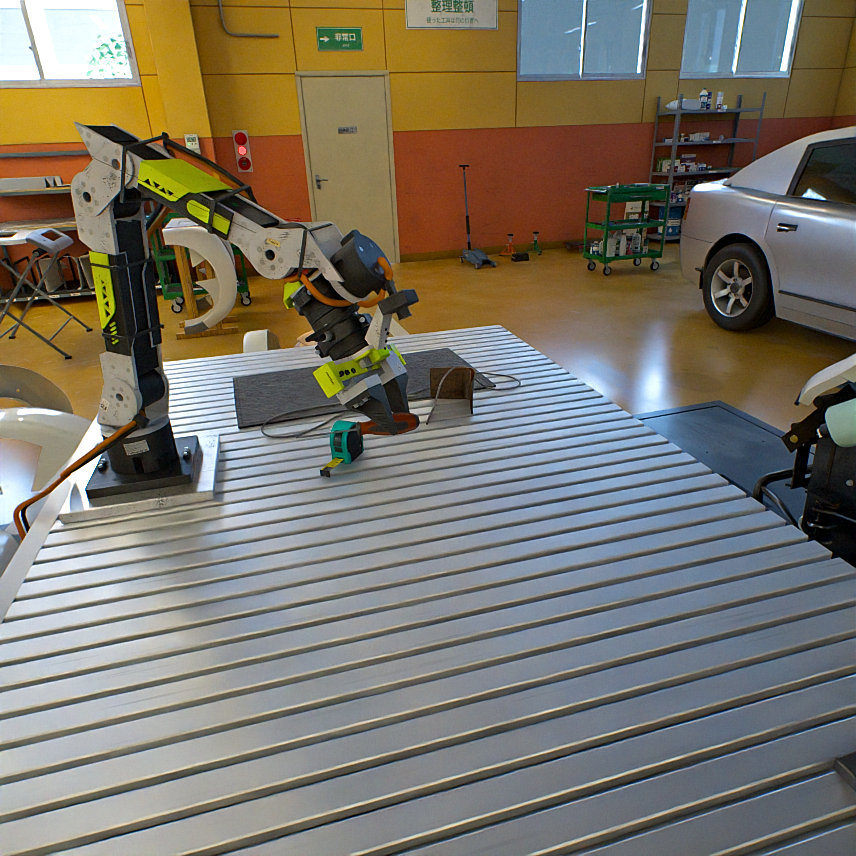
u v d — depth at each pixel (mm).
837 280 3592
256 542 779
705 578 682
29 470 2906
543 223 8127
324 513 841
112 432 862
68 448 2375
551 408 1134
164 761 501
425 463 956
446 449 997
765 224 4035
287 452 1009
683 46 7748
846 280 3537
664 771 489
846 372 1214
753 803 451
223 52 6343
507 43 7115
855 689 540
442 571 712
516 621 632
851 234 3474
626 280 6286
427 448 1006
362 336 706
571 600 658
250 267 7260
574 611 643
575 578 691
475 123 7365
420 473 927
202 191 686
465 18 6876
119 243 757
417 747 506
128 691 578
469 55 7046
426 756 496
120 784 485
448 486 888
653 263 6639
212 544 778
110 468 910
